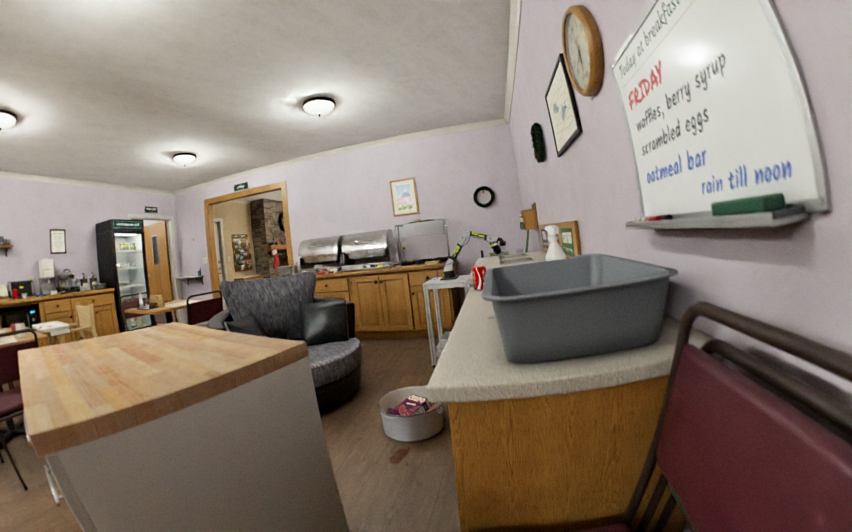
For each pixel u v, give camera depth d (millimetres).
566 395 503
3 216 2393
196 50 1869
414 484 1309
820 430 109
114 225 3863
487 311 1067
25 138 1986
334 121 3722
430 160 4523
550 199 2192
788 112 236
